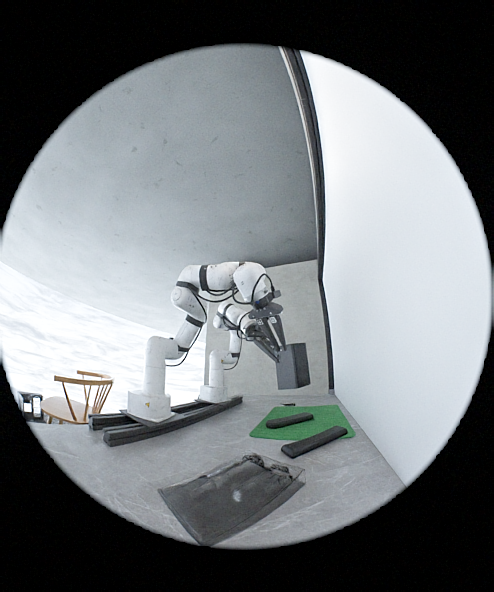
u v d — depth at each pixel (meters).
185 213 2.052
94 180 1.306
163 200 1.815
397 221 0.189
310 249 2.719
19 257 2.133
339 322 0.832
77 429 0.235
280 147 1.242
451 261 0.093
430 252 0.128
